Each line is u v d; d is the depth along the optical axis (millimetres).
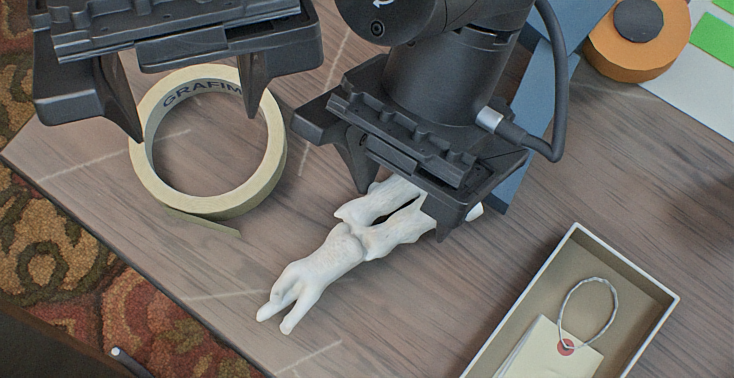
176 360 1401
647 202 685
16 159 698
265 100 681
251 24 364
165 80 686
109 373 1210
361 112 543
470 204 534
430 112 546
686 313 666
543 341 655
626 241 678
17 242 1446
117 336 1410
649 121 699
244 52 354
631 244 678
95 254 1440
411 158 534
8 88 1505
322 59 364
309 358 661
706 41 712
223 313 670
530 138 553
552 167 692
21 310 986
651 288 652
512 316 665
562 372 650
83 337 1411
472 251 678
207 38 349
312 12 361
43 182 694
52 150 700
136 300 1423
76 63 365
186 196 665
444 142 538
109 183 693
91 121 704
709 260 674
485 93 549
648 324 662
